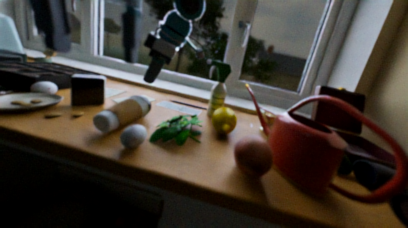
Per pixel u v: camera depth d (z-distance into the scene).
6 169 0.587
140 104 0.313
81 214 0.635
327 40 0.648
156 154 0.234
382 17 0.465
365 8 0.544
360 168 0.286
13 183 0.618
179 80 0.764
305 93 0.706
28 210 0.595
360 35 0.538
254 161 0.202
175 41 0.298
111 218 0.678
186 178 0.201
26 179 0.657
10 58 0.466
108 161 0.206
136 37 0.183
